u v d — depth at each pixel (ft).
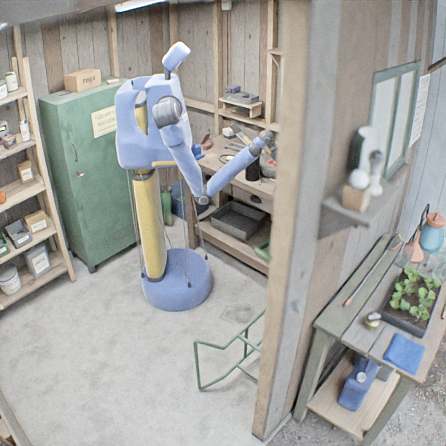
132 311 8.804
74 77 7.881
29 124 8.133
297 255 3.729
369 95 3.844
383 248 6.197
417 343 4.422
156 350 7.853
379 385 6.123
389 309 4.828
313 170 3.329
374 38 3.486
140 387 7.030
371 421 5.508
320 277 4.574
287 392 5.679
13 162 8.355
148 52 10.312
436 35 6.520
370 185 3.526
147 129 7.115
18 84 7.358
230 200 11.279
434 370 6.973
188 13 9.940
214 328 8.405
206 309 8.899
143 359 7.634
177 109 6.396
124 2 1.393
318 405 5.914
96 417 6.345
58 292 9.236
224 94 10.366
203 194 7.398
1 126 7.165
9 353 7.403
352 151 3.878
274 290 4.078
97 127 8.331
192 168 7.008
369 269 5.761
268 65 8.668
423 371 4.044
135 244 11.006
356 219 3.475
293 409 6.593
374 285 5.448
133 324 8.460
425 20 4.969
